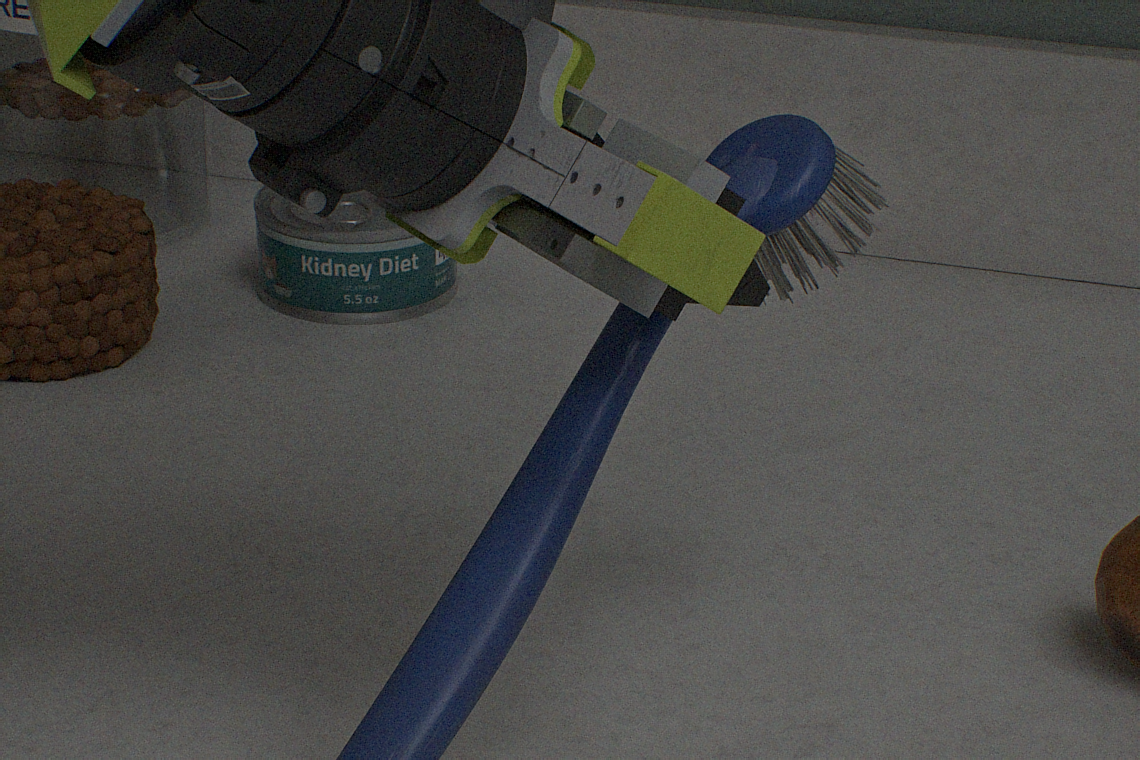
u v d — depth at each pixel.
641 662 0.793
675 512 0.889
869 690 0.779
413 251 1.038
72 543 0.859
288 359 1.007
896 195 1.110
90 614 0.814
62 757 0.736
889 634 0.812
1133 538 0.771
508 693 0.774
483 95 0.615
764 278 0.686
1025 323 1.055
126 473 0.910
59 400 0.967
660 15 1.111
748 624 0.816
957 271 1.109
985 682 0.785
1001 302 1.076
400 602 0.825
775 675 0.787
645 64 1.121
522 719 0.760
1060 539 0.875
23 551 0.853
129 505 0.886
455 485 0.905
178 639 0.801
